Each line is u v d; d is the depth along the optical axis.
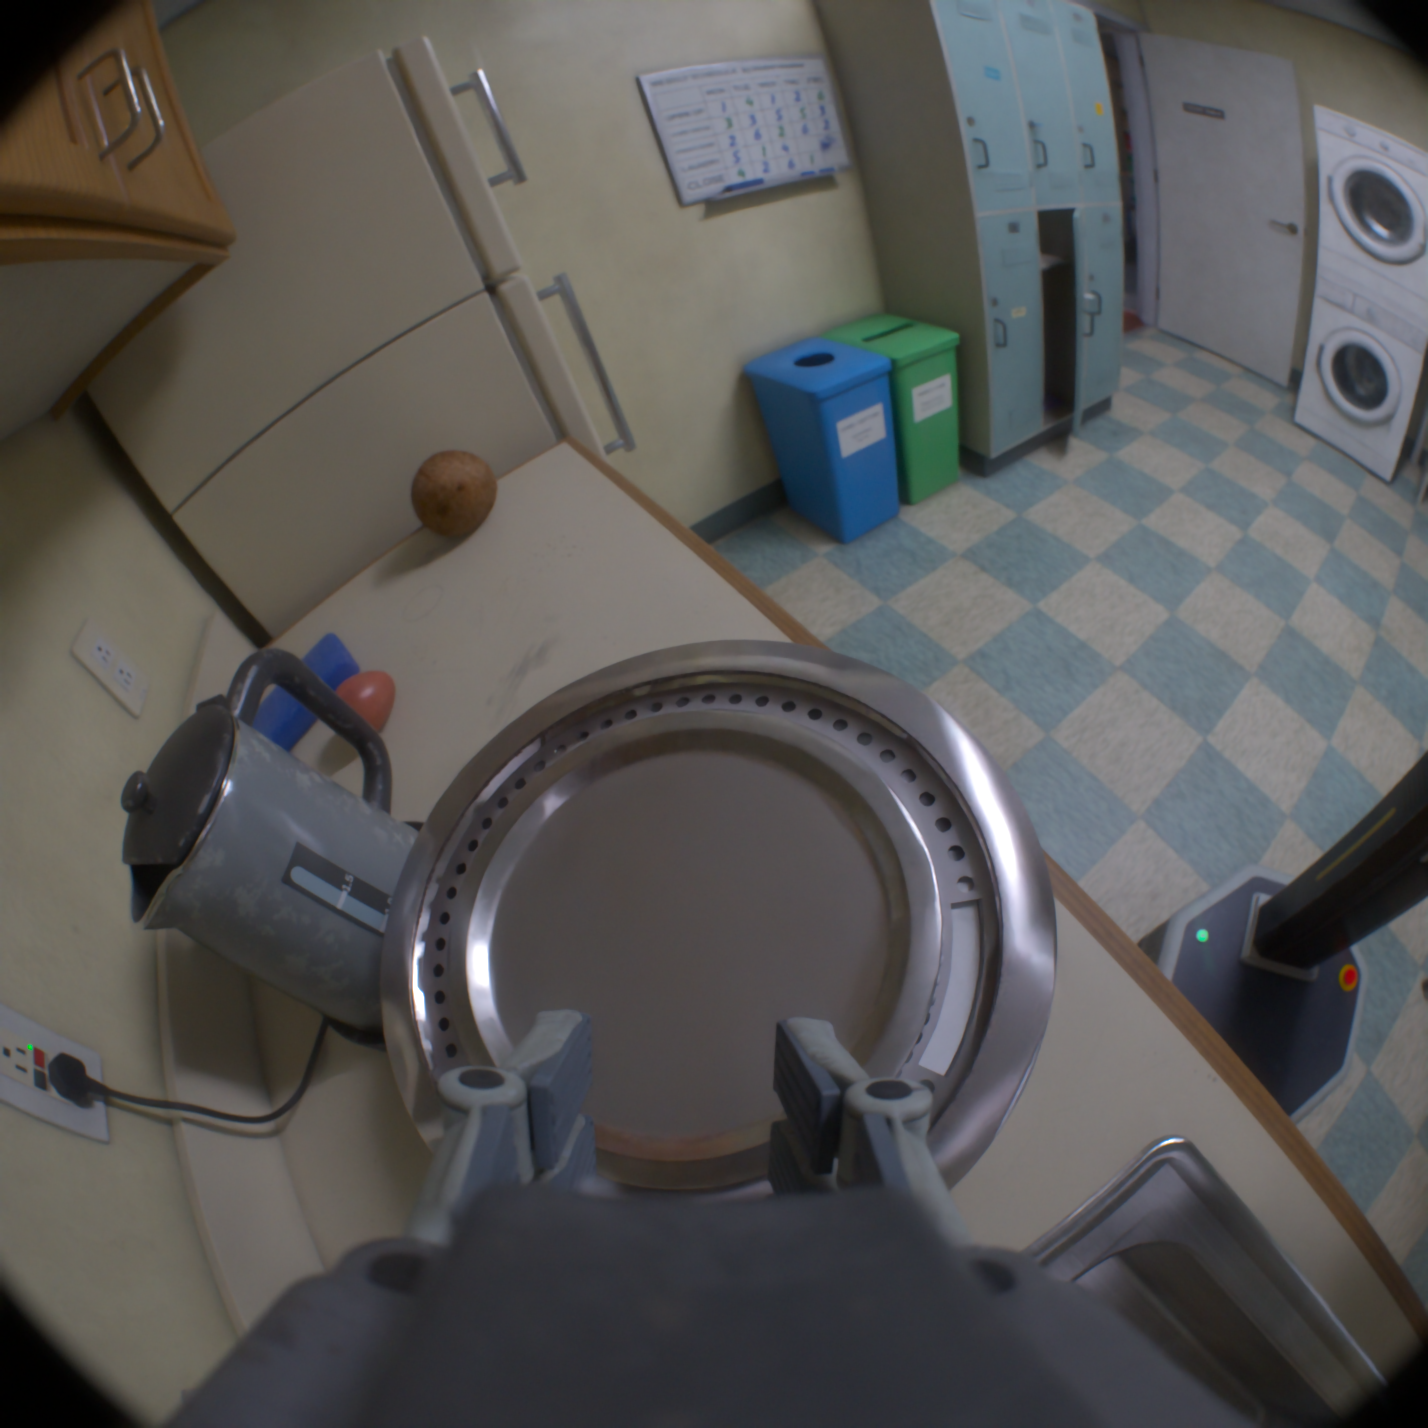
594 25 0.762
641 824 0.275
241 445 0.587
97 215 0.100
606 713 0.321
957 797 0.244
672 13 0.801
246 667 0.291
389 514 0.789
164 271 0.298
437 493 0.646
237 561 0.676
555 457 0.793
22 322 0.116
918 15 0.734
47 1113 0.108
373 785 0.398
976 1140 0.157
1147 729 1.279
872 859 0.238
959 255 1.374
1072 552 1.676
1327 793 1.009
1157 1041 0.240
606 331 1.435
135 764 0.394
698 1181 0.169
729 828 0.263
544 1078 0.094
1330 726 1.096
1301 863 0.951
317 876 0.263
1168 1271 0.185
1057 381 1.999
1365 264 0.940
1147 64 1.206
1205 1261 0.145
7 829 0.192
